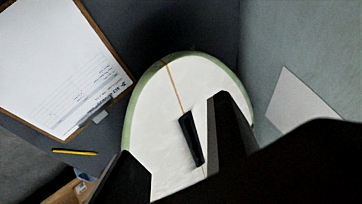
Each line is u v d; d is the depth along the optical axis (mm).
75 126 479
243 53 715
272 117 786
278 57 576
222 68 367
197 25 513
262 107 814
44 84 358
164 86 307
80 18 324
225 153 50
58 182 2025
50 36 309
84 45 362
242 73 797
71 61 366
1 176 1470
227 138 55
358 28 326
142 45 453
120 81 478
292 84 585
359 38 334
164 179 504
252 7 543
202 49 590
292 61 535
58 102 404
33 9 264
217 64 352
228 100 79
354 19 323
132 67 478
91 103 465
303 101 581
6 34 260
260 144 1025
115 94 495
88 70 404
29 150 1502
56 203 1770
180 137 419
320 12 375
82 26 336
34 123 395
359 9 308
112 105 520
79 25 331
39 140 437
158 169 451
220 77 376
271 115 784
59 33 317
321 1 358
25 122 379
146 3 388
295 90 587
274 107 736
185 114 376
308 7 393
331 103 486
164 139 389
